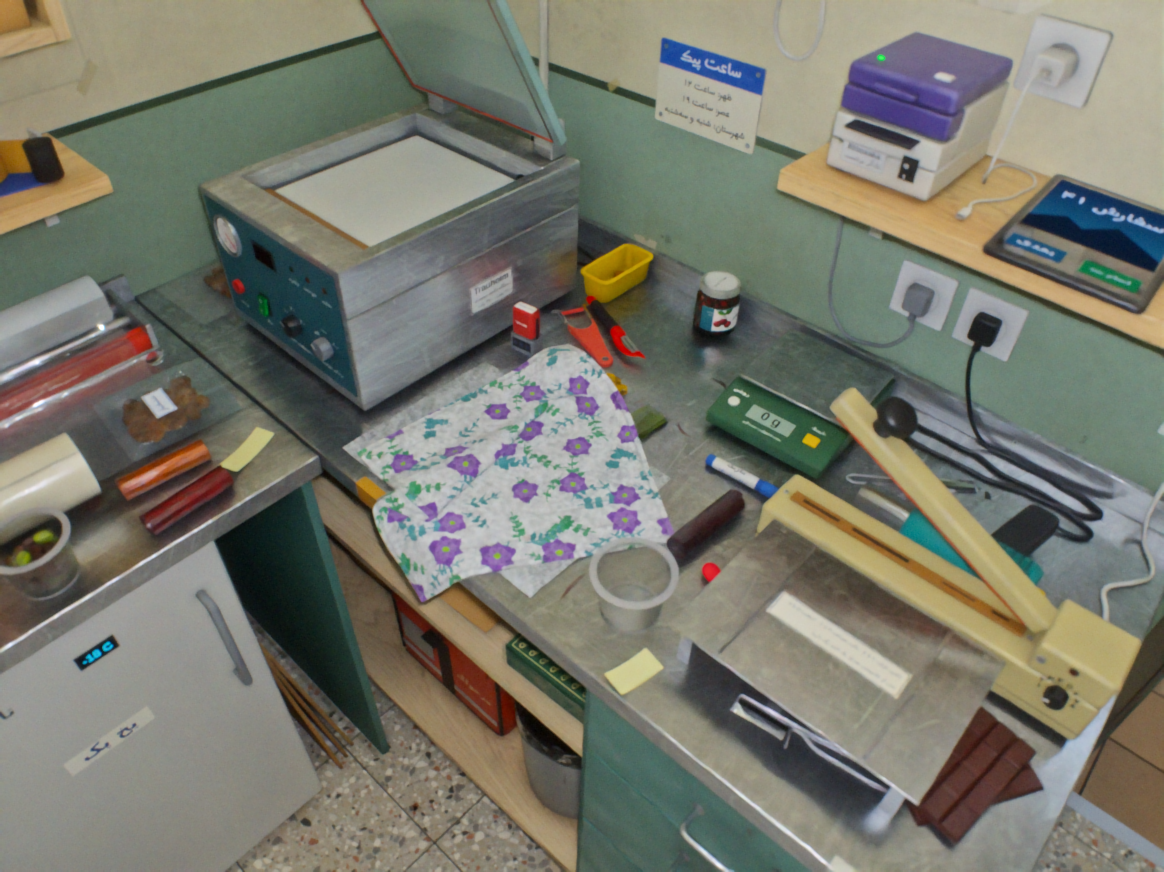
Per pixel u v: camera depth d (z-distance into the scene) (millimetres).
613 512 1110
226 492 1126
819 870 807
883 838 810
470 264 1248
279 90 1481
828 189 948
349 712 1806
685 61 1265
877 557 975
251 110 1460
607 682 933
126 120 1308
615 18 1317
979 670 875
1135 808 1728
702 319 1383
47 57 1178
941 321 1186
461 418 1237
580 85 1438
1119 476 1116
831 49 1104
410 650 1841
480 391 1282
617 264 1524
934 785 835
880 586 954
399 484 1119
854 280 1262
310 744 1807
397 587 1447
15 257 1280
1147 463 1086
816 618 920
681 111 1318
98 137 1288
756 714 907
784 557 982
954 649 894
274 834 1663
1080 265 821
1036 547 1042
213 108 1406
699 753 873
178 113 1365
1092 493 1149
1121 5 855
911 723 830
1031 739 888
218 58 1370
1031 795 843
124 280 1422
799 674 869
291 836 1662
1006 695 908
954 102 844
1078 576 1052
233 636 1268
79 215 1324
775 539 1002
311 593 1495
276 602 1748
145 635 1132
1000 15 943
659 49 1291
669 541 1058
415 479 1122
